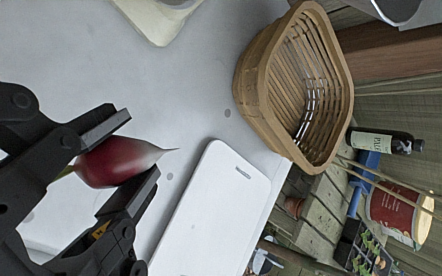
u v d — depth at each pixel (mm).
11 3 200
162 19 252
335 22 481
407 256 2190
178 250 308
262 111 282
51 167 78
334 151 388
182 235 309
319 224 694
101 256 86
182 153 315
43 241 232
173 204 316
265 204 404
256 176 382
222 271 360
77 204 247
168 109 296
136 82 269
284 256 746
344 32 470
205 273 340
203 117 329
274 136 330
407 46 360
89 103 243
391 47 376
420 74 373
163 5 228
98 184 116
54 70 223
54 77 223
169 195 311
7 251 62
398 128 795
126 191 120
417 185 1036
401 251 2159
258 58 294
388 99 725
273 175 435
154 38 262
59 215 238
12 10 201
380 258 982
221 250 354
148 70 276
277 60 400
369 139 666
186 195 306
